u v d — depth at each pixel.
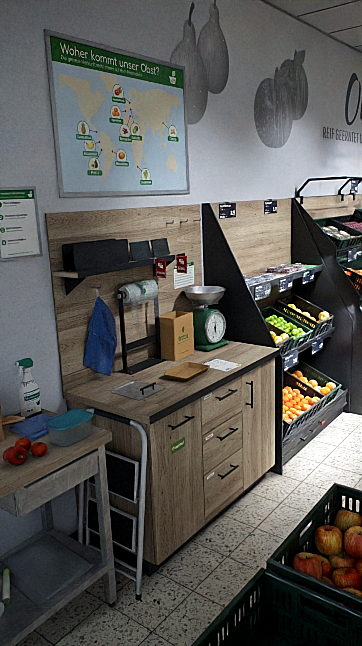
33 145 2.420
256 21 3.763
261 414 3.250
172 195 3.243
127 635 2.292
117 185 2.853
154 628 2.323
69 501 2.848
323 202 4.901
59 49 2.462
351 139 5.391
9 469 1.975
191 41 3.220
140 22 2.866
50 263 2.556
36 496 2.013
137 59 2.866
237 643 1.103
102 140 2.733
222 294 3.291
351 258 4.509
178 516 2.660
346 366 4.399
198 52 3.285
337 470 3.573
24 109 2.362
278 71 4.081
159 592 2.534
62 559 2.399
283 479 3.489
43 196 2.495
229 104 3.615
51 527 2.659
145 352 3.175
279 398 3.427
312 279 4.214
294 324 4.037
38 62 2.392
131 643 2.250
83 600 2.503
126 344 2.947
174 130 3.175
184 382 2.767
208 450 2.814
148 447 2.432
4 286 2.383
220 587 2.550
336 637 1.074
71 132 2.570
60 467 2.072
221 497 2.978
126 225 2.928
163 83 3.051
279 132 4.200
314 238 4.353
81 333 2.754
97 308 2.746
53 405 2.686
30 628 2.066
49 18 2.411
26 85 2.356
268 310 4.146
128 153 2.892
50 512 2.643
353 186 4.374
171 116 3.139
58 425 2.136
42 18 2.383
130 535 2.500
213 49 3.402
